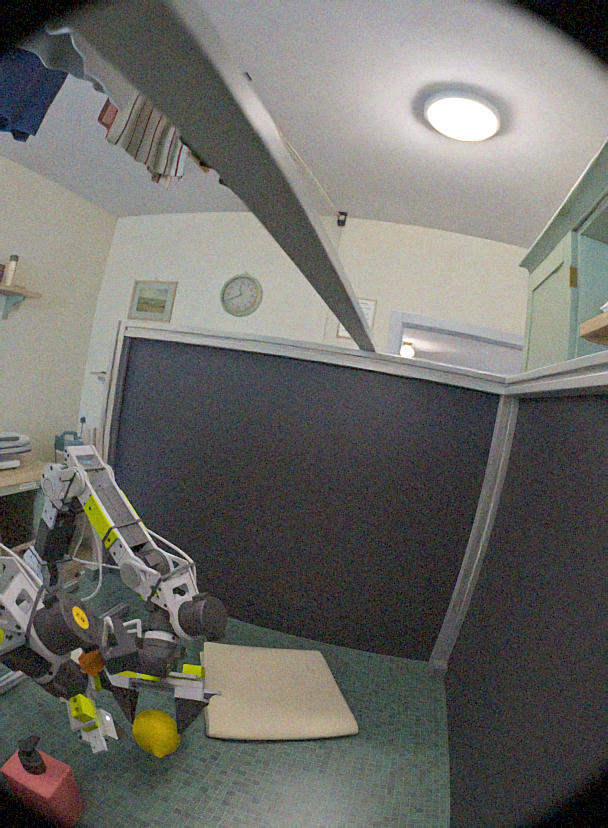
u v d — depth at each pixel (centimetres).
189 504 109.5
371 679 87.8
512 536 72.8
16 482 189.9
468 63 91.5
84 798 36.7
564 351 101.5
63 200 241.4
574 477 50.0
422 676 89.8
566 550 47.0
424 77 106.9
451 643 91.4
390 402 97.2
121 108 57.3
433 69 100.8
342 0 74.0
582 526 44.0
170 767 50.5
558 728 30.0
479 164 157.5
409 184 197.8
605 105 80.1
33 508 227.6
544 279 125.1
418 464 96.2
